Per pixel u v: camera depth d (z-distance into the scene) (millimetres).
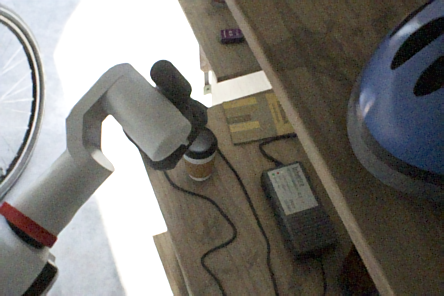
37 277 789
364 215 485
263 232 1162
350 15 599
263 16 597
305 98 545
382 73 456
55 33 2628
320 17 597
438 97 424
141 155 1255
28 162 2288
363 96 470
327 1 608
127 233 2141
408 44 458
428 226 480
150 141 782
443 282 456
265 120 1294
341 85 553
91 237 2131
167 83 785
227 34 1350
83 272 2064
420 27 455
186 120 799
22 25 2060
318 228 1120
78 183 799
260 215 1186
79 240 2125
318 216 1133
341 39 582
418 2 610
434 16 456
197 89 2470
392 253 468
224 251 1147
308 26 590
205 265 1128
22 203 805
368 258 474
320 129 528
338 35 584
